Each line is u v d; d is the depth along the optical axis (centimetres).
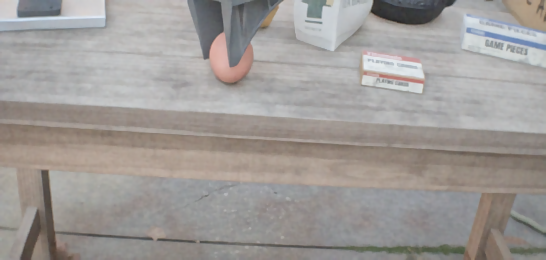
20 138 90.1
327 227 199.1
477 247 177.8
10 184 199.4
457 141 87.3
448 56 105.0
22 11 96.7
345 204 209.4
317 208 206.3
